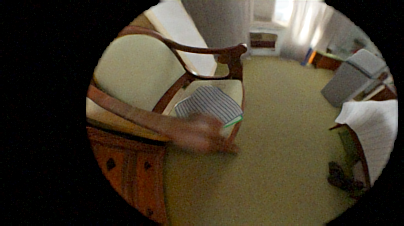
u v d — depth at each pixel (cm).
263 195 43.6
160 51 26.8
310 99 95.3
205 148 9.1
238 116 40.4
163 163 55.4
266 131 73.8
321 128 72.3
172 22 38.0
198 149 8.5
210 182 49.9
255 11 83.6
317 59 135.3
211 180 50.9
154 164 44.8
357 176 34.2
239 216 33.1
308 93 101.8
